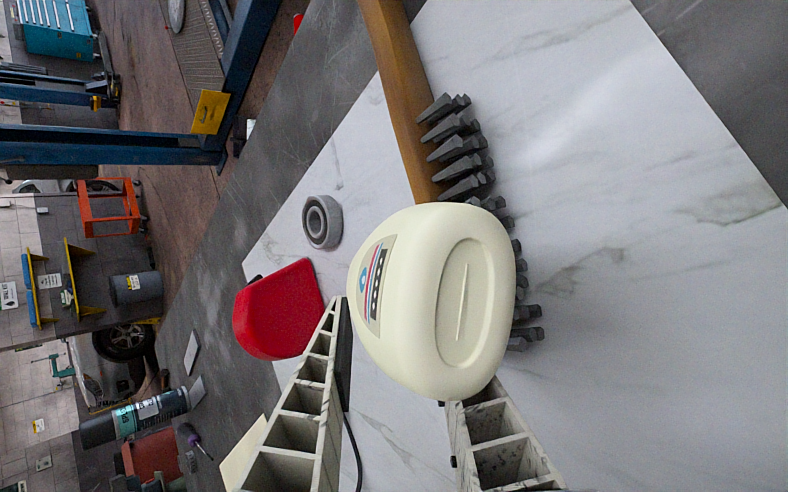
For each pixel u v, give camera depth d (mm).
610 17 130
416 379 69
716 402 122
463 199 181
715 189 116
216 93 2313
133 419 676
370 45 225
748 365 115
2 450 8975
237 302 277
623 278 138
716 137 114
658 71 122
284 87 308
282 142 322
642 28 124
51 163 2319
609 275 141
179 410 725
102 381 5852
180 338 728
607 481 151
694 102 117
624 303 139
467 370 70
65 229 5330
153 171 4841
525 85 156
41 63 6177
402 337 69
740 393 117
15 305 4671
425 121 176
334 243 271
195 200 3610
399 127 175
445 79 185
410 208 90
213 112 2446
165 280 5151
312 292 294
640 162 129
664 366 132
